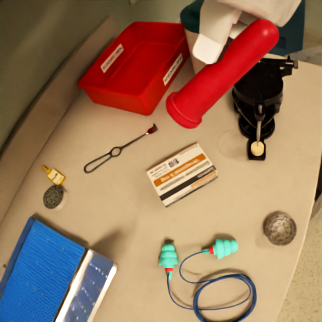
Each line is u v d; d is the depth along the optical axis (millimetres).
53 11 509
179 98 214
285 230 366
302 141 444
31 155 562
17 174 535
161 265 401
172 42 649
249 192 425
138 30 661
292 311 991
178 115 215
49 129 595
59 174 530
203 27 163
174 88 578
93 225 462
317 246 1112
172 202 442
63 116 624
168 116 542
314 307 964
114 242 438
